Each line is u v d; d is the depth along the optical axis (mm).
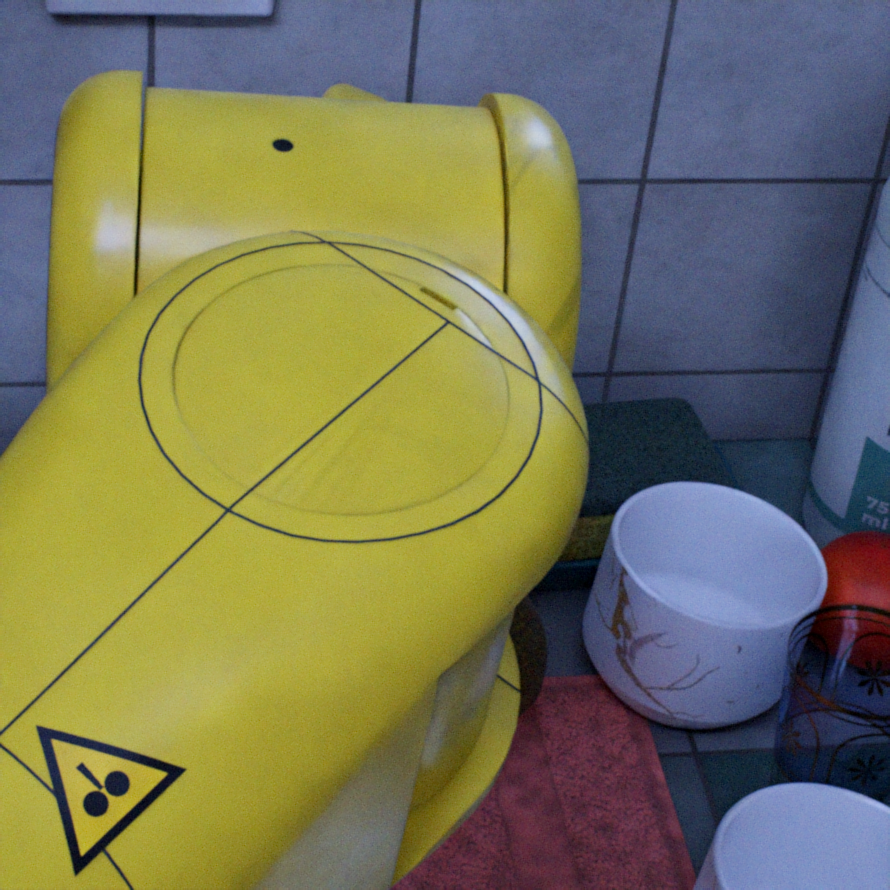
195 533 342
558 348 417
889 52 905
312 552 341
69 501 344
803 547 877
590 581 928
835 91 913
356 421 359
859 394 914
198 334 366
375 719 342
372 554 342
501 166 421
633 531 889
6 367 939
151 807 325
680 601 918
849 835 778
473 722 405
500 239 414
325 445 355
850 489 937
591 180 923
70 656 330
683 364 993
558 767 853
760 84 906
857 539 904
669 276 961
